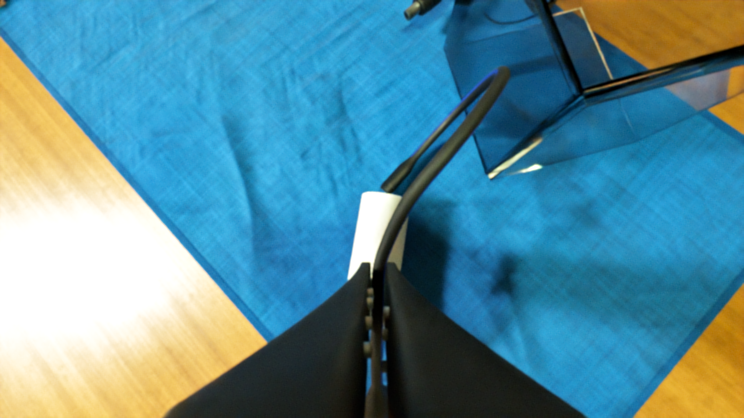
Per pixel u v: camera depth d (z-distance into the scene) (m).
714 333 0.130
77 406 0.146
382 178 0.152
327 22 0.169
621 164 0.144
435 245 0.144
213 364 0.144
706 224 0.136
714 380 0.127
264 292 0.147
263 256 0.150
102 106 0.172
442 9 0.165
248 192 0.156
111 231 0.160
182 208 0.157
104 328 0.152
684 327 0.130
